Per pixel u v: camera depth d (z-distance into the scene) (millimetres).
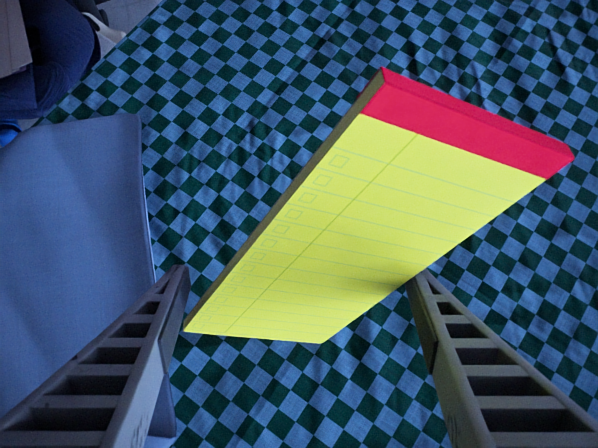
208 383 304
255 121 369
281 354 311
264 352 311
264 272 138
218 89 378
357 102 94
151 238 335
